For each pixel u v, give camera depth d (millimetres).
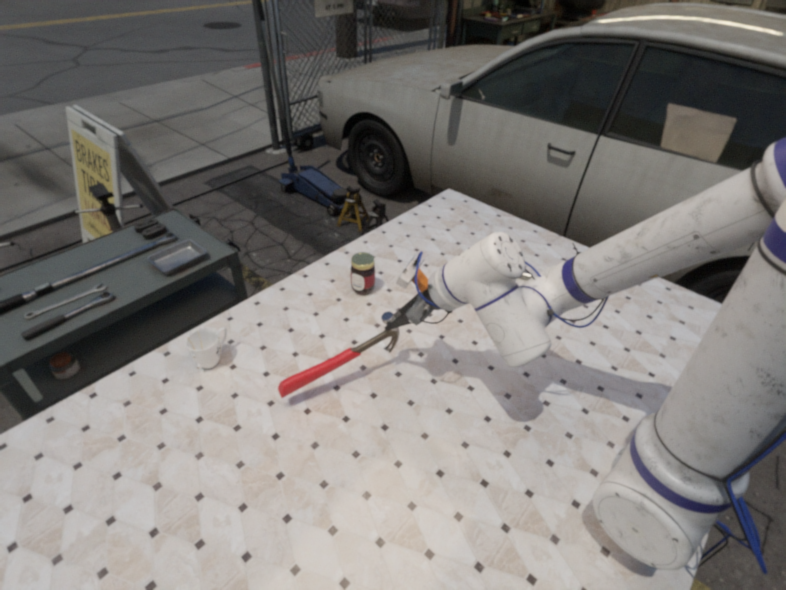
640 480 718
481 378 1229
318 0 3763
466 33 5589
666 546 709
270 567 859
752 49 1992
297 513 937
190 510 934
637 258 747
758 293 502
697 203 664
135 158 2413
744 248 2151
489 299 863
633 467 733
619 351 1326
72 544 877
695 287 2403
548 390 1206
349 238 3231
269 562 865
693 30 2197
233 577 844
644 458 702
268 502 953
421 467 1025
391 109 3172
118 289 1516
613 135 2349
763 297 497
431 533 917
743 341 528
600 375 1253
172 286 1557
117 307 1449
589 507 969
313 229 3305
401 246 1702
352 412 1131
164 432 1069
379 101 3217
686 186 2205
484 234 1788
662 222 710
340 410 1134
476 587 846
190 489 968
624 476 757
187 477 988
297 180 3604
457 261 900
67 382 1471
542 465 1040
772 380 520
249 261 2979
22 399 1331
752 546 624
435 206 1945
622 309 1470
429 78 3131
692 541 692
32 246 3019
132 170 2664
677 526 687
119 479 979
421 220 1852
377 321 1386
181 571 848
